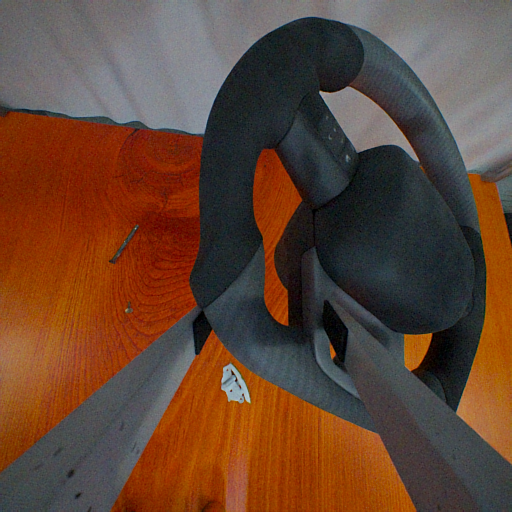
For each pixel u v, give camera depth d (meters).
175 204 0.602
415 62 0.440
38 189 0.585
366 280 0.118
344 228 0.123
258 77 0.097
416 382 0.054
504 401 0.522
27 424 0.444
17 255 0.534
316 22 0.121
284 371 0.093
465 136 0.584
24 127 0.634
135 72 0.511
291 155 0.125
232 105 0.092
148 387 0.056
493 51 0.408
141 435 0.053
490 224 0.658
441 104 0.514
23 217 0.561
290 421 0.479
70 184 0.595
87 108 0.635
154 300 0.528
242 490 0.440
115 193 0.598
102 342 0.495
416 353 0.538
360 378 0.071
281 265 0.220
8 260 0.529
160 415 0.063
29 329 0.491
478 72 0.445
